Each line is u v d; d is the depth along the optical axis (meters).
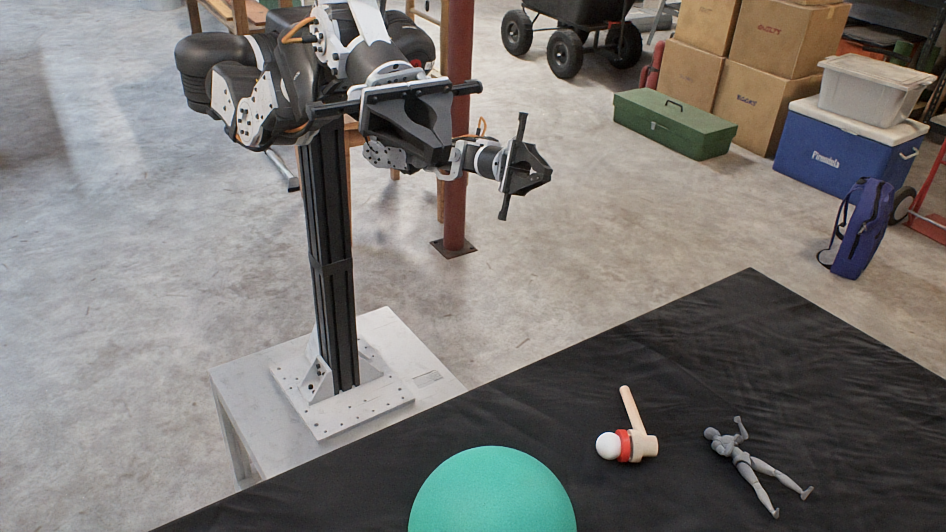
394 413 1.403
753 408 1.034
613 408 1.020
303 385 1.426
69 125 3.703
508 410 1.005
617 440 0.916
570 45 4.604
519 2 6.778
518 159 1.074
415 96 0.615
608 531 0.841
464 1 2.270
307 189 1.186
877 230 2.695
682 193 3.388
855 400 1.060
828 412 1.035
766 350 1.153
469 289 2.604
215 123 3.825
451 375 1.507
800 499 0.896
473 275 2.685
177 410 2.010
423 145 0.595
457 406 1.006
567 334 2.406
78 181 3.170
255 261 2.688
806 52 3.547
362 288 2.574
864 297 2.698
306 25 0.719
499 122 4.055
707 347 1.152
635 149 3.821
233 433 1.571
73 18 5.498
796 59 3.529
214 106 0.929
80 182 3.162
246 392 1.430
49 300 2.413
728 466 0.937
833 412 1.036
